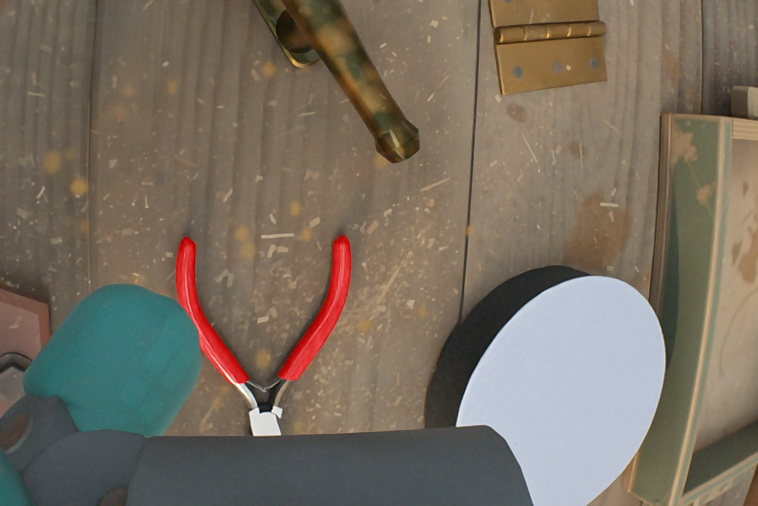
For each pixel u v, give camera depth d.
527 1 0.327
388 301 0.329
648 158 0.385
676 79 0.386
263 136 0.289
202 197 0.283
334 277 0.307
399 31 0.305
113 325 0.083
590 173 0.368
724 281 0.426
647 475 0.409
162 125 0.270
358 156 0.309
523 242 0.356
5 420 0.078
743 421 0.479
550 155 0.354
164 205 0.277
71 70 0.250
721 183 0.346
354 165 0.309
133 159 0.268
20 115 0.245
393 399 0.341
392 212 0.321
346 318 0.321
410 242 0.328
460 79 0.323
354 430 0.335
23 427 0.073
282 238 0.301
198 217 0.283
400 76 0.310
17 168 0.248
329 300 0.308
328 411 0.327
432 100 0.319
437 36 0.314
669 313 0.390
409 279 0.331
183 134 0.274
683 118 0.366
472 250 0.345
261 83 0.284
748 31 0.413
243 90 0.282
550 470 0.350
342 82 0.258
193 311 0.281
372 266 0.322
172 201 0.278
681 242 0.378
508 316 0.322
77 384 0.077
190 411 0.297
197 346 0.090
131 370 0.081
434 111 0.320
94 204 0.264
